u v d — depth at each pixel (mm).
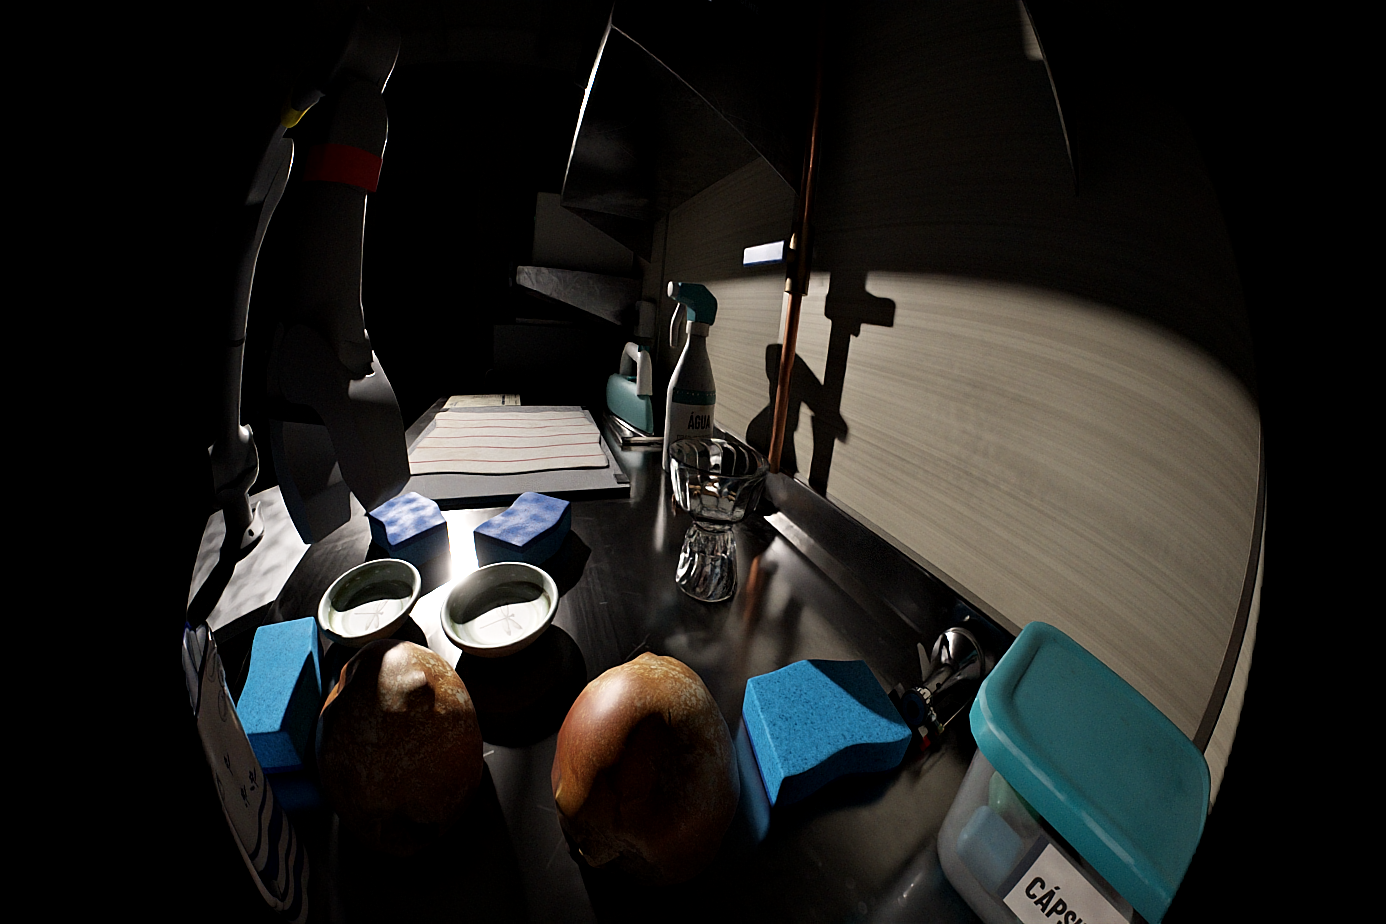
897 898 137
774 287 530
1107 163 132
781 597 360
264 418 1114
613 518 445
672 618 309
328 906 60
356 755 97
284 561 272
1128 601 157
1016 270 228
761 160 536
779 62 351
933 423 317
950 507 305
